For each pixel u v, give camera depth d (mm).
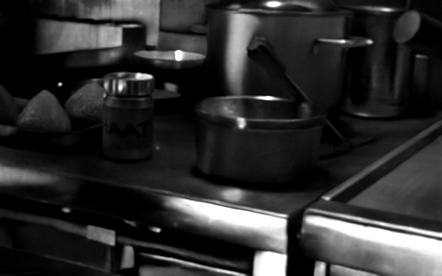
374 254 677
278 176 810
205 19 1548
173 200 777
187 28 1571
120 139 889
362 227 678
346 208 708
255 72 1014
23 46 1648
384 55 1199
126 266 1677
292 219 729
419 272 662
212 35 1058
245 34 1010
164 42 1567
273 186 817
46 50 1622
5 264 790
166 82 1358
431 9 1344
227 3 1045
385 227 670
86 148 950
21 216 1002
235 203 755
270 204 757
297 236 748
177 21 1579
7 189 878
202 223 766
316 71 1022
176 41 1553
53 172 844
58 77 1359
